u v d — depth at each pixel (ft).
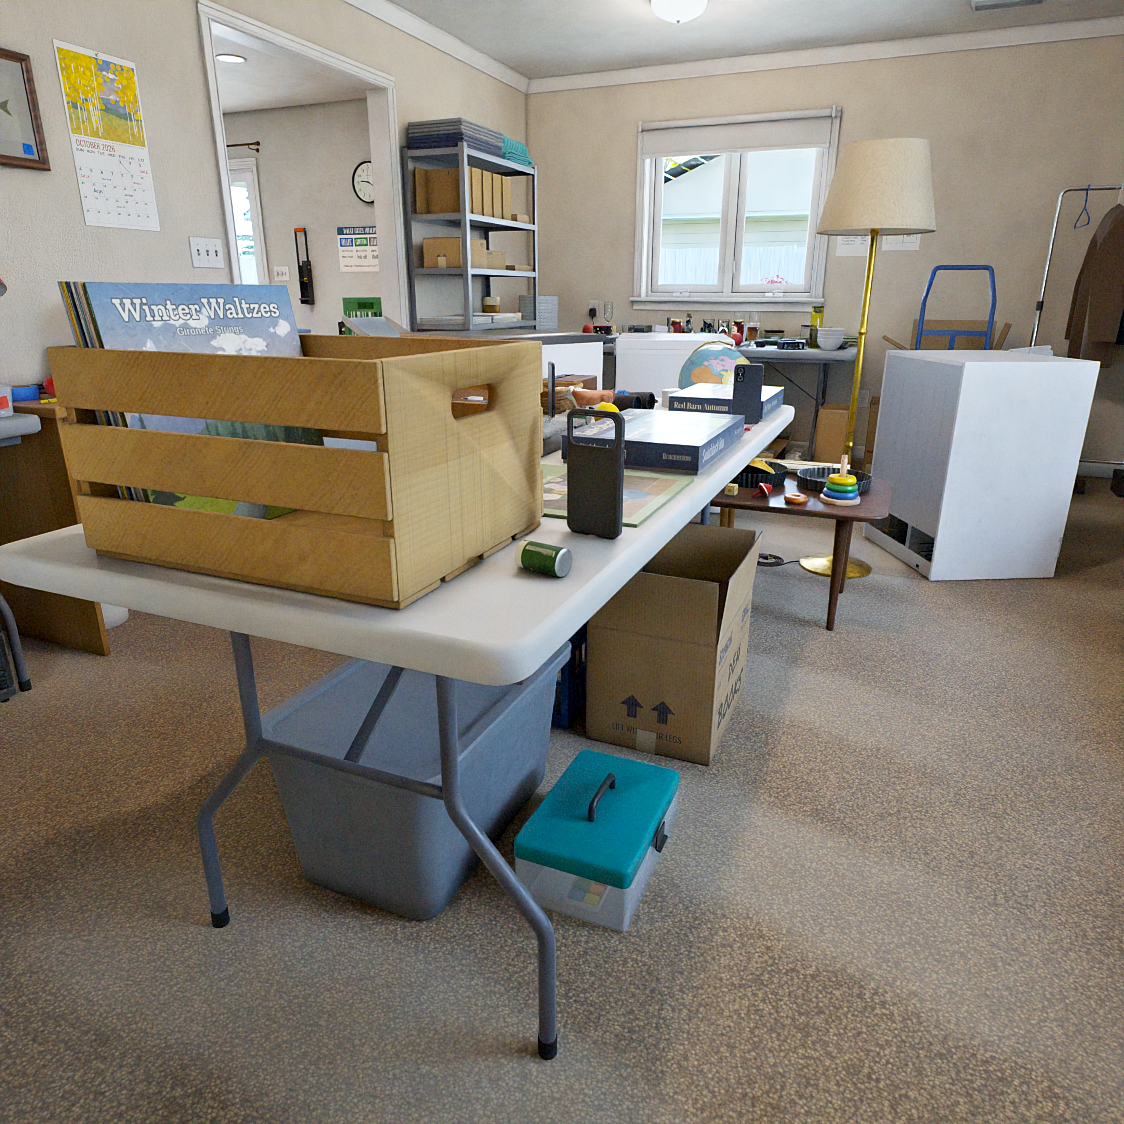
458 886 4.726
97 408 2.874
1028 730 6.540
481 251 14.913
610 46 15.258
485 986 4.102
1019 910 4.625
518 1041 3.801
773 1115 3.464
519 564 3.003
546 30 14.346
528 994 4.057
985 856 5.069
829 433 15.411
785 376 16.248
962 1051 3.761
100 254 9.163
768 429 6.238
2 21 7.912
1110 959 4.287
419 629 2.490
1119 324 13.228
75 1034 3.827
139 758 6.091
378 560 2.568
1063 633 8.421
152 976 4.153
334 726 4.535
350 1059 3.708
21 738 6.356
